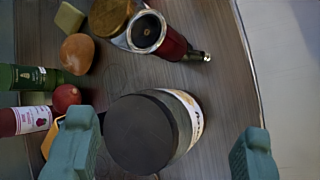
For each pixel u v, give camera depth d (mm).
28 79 341
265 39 278
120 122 171
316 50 243
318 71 242
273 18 270
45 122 361
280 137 269
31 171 394
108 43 370
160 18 165
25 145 400
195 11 290
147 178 308
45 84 385
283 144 267
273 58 274
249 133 94
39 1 509
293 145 259
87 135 85
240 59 261
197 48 290
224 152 272
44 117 359
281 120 269
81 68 359
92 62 390
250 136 92
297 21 254
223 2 269
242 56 260
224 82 273
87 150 78
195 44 291
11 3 436
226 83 271
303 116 253
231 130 268
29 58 454
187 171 299
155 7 322
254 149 89
